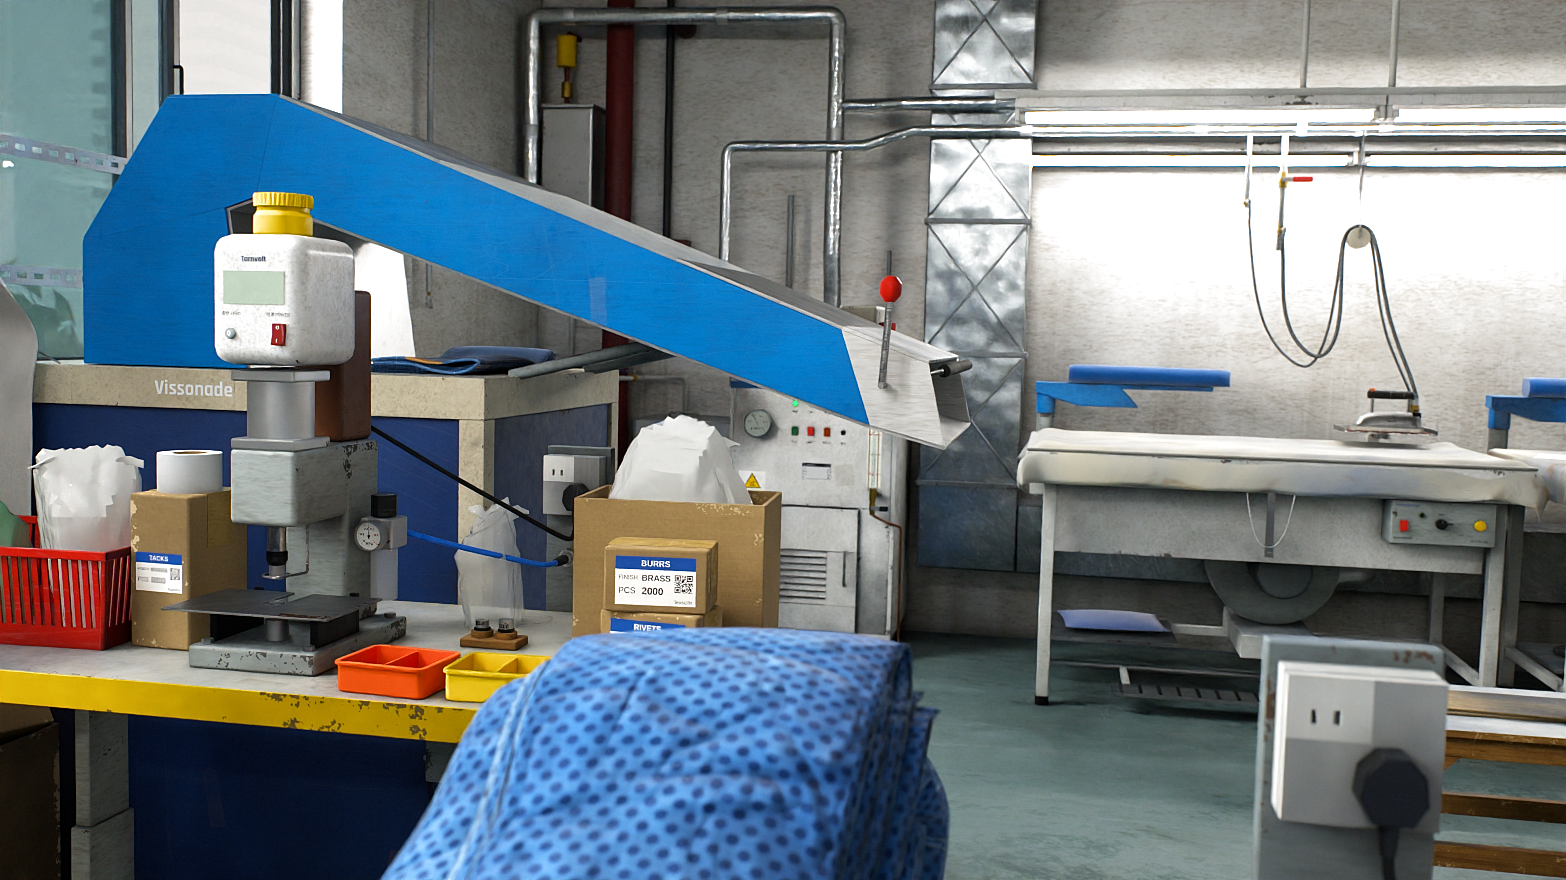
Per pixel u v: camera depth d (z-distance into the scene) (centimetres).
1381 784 76.9
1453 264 513.6
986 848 324.1
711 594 172.4
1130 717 440.8
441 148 282.6
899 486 515.5
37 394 247.2
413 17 464.4
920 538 536.2
